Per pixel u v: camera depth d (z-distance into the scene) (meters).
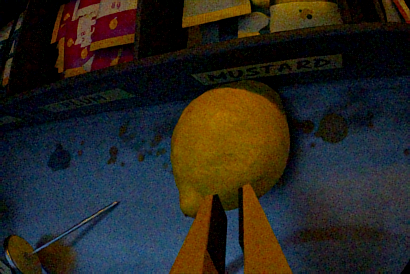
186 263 0.097
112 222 0.257
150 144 0.252
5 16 0.355
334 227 0.190
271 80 0.204
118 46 0.242
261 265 0.085
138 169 0.255
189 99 0.247
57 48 0.288
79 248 0.267
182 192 0.169
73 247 0.271
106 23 0.238
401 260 0.163
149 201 0.246
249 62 0.177
